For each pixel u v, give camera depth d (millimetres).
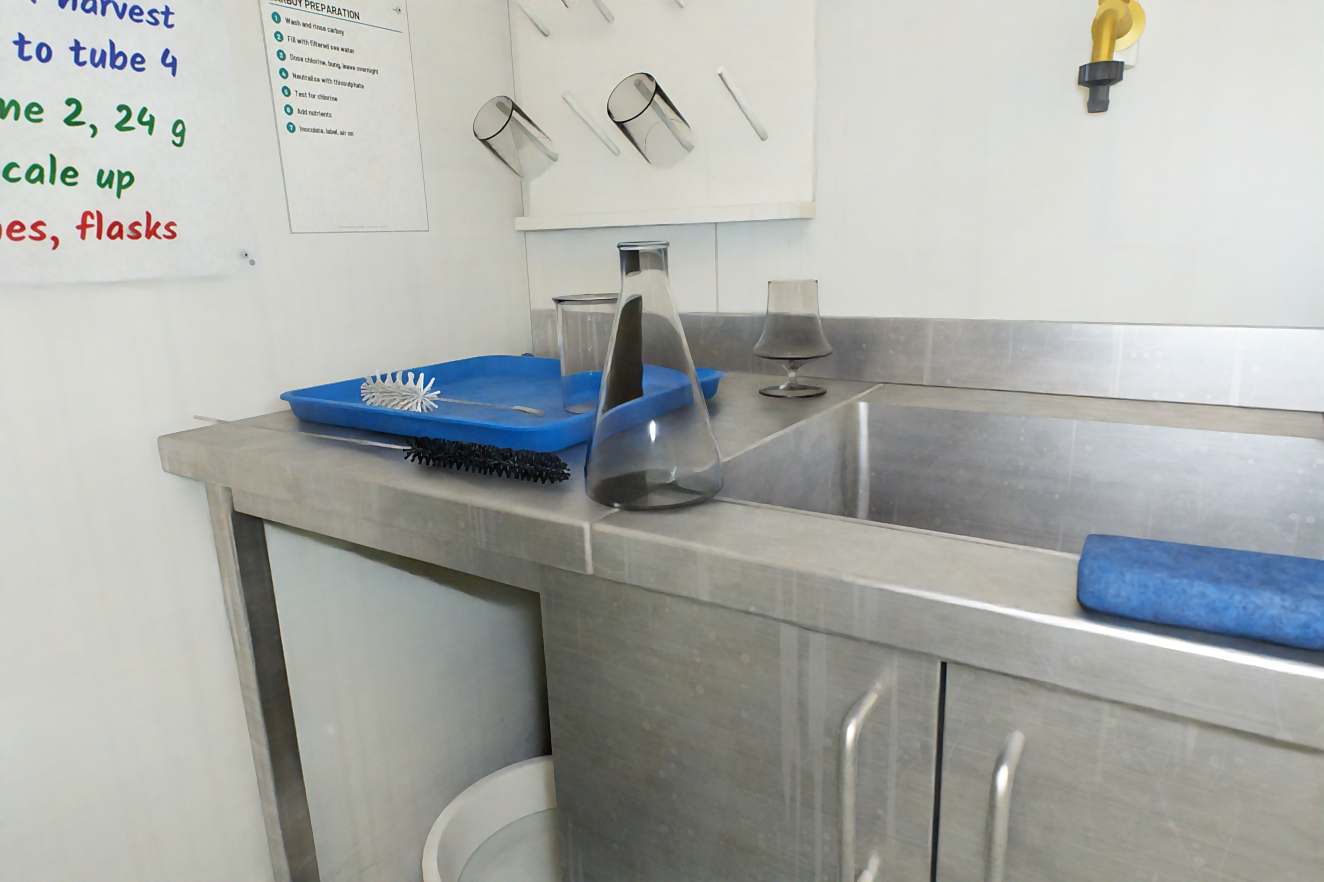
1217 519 757
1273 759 392
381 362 1123
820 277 1068
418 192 1141
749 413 883
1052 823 459
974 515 878
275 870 1014
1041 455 830
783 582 485
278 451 786
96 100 809
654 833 634
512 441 737
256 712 950
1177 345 851
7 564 794
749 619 541
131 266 850
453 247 1205
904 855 516
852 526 535
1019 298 944
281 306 996
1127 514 797
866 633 462
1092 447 803
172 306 893
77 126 798
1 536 788
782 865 571
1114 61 701
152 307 877
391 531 746
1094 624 396
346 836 1158
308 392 950
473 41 1196
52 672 835
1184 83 818
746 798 576
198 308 916
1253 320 829
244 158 934
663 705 599
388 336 1128
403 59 1098
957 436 872
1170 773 419
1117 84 848
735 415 875
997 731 464
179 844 962
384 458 747
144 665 909
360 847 1180
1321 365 790
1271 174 796
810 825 550
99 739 879
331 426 889
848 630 468
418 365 1175
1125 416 812
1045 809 459
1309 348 792
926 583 446
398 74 1094
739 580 502
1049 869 465
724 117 1071
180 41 866
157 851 942
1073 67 866
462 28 1177
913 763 498
